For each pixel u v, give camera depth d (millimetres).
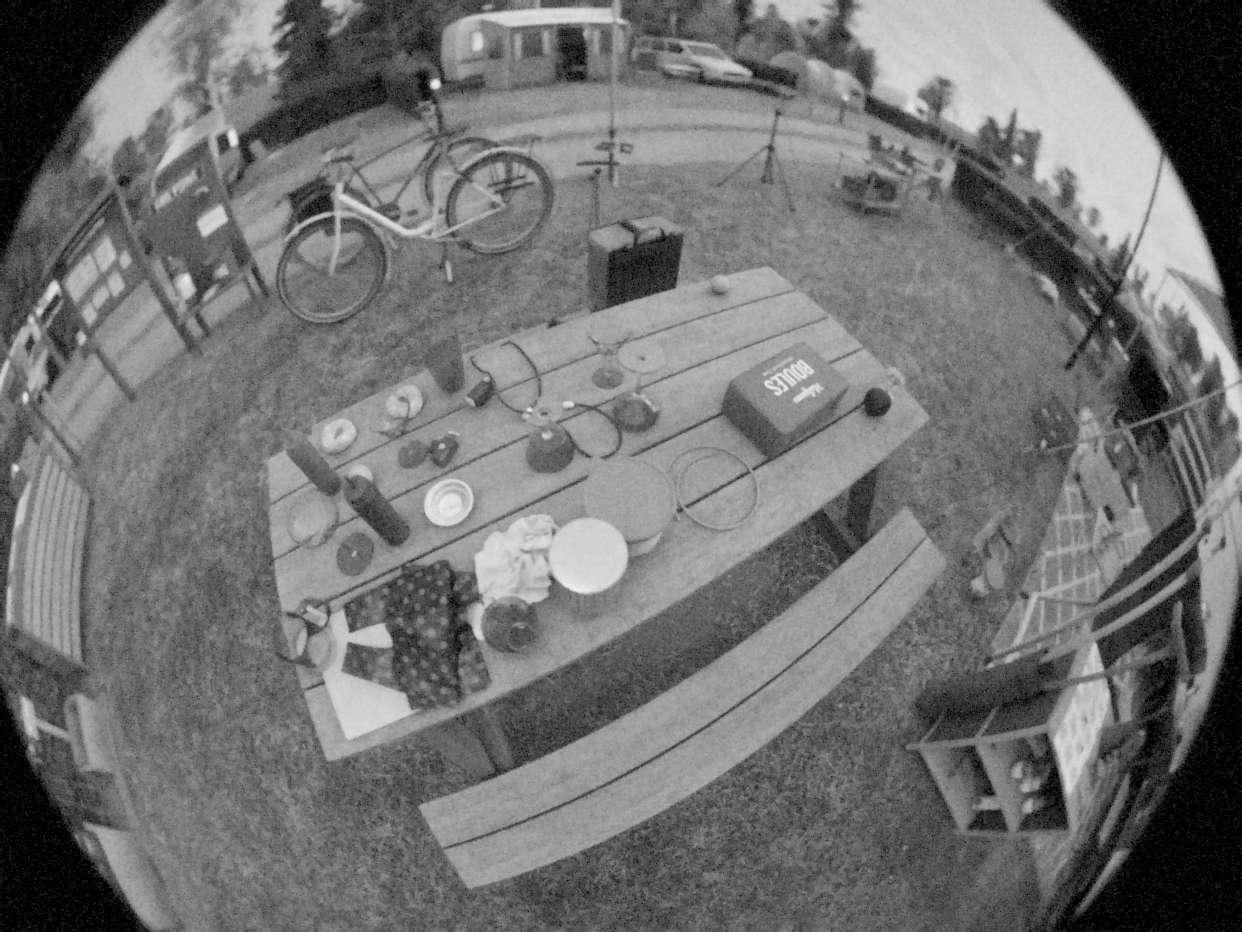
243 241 1974
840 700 1225
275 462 825
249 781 915
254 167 7117
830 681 879
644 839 1004
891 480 1693
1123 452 1956
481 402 913
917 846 842
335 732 545
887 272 2732
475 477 815
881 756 1089
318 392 1916
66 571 897
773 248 2696
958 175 4632
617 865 945
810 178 3861
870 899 743
